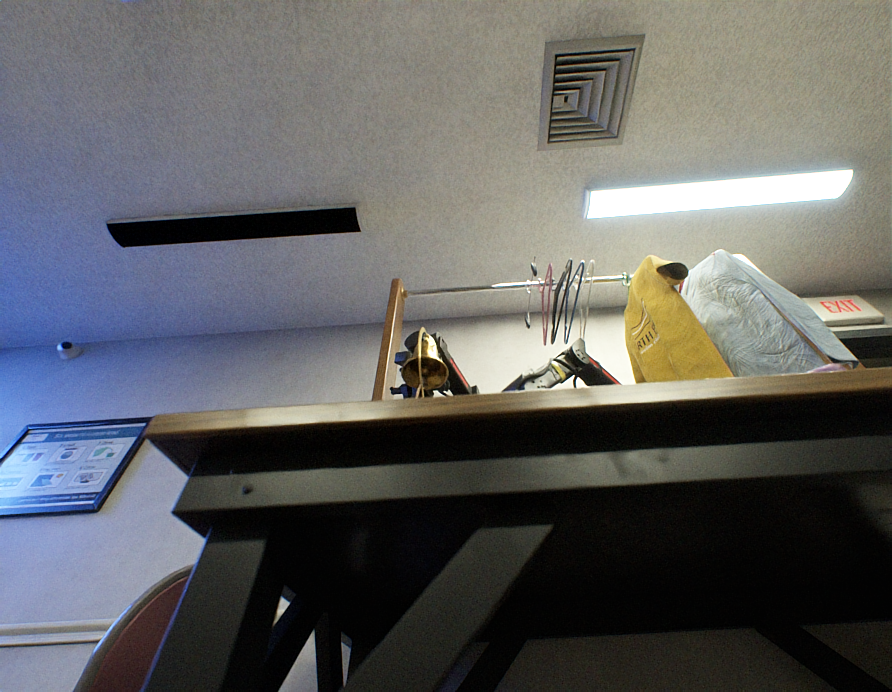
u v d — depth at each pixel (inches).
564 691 44.64
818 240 83.51
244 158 68.65
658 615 45.56
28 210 73.75
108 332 94.75
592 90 63.06
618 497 20.83
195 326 94.32
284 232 75.45
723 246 83.78
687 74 62.16
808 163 72.32
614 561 38.44
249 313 92.13
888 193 76.79
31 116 63.27
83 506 63.80
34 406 82.00
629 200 73.12
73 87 60.78
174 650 17.36
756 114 66.42
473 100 63.69
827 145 70.24
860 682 39.31
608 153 70.00
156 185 71.34
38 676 48.63
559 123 65.59
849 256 86.52
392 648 16.96
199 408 78.81
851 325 84.57
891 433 21.21
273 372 84.97
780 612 45.06
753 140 69.26
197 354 90.81
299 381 82.54
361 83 61.61
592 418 21.82
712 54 60.46
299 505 20.35
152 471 68.89
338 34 57.38
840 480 20.28
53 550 59.87
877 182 75.20
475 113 64.98
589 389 21.89
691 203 73.96
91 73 59.64
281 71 60.22
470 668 46.63
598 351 83.56
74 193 71.86
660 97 64.23
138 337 96.14
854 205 78.29
